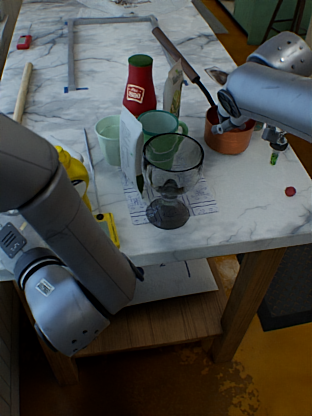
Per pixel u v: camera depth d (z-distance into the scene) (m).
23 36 1.324
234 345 1.330
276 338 1.511
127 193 0.841
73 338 0.437
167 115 0.866
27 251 0.507
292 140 2.407
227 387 1.372
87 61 1.245
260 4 3.079
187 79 1.189
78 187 0.697
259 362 1.441
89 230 0.391
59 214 0.353
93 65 1.227
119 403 1.316
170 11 1.587
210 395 1.350
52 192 0.337
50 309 0.441
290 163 0.940
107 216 0.770
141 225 0.785
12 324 1.384
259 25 3.220
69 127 0.995
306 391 1.362
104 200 0.827
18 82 1.143
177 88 0.895
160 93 1.125
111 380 1.373
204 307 1.349
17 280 0.493
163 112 0.866
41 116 1.024
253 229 0.792
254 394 1.355
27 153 0.307
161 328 1.288
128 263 0.467
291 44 0.487
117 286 0.441
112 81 1.161
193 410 1.310
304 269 1.731
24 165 0.304
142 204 0.822
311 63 0.497
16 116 0.981
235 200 0.845
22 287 0.497
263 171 0.914
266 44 0.502
